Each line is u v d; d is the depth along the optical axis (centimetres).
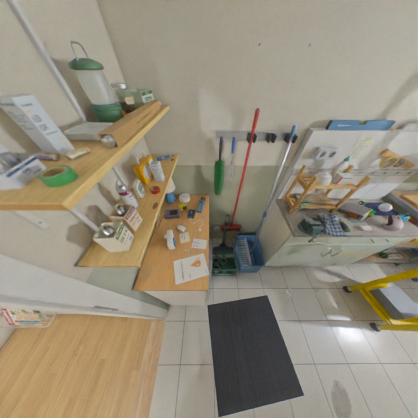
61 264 39.8
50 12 36.9
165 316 130.1
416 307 114.3
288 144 87.6
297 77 68.0
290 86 70.6
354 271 165.3
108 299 56.5
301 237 104.9
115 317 133.0
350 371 110.5
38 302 35.2
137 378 107.1
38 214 34.5
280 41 59.3
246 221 163.8
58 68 38.9
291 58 63.1
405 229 101.6
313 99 74.7
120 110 47.0
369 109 78.3
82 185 24.3
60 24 39.4
